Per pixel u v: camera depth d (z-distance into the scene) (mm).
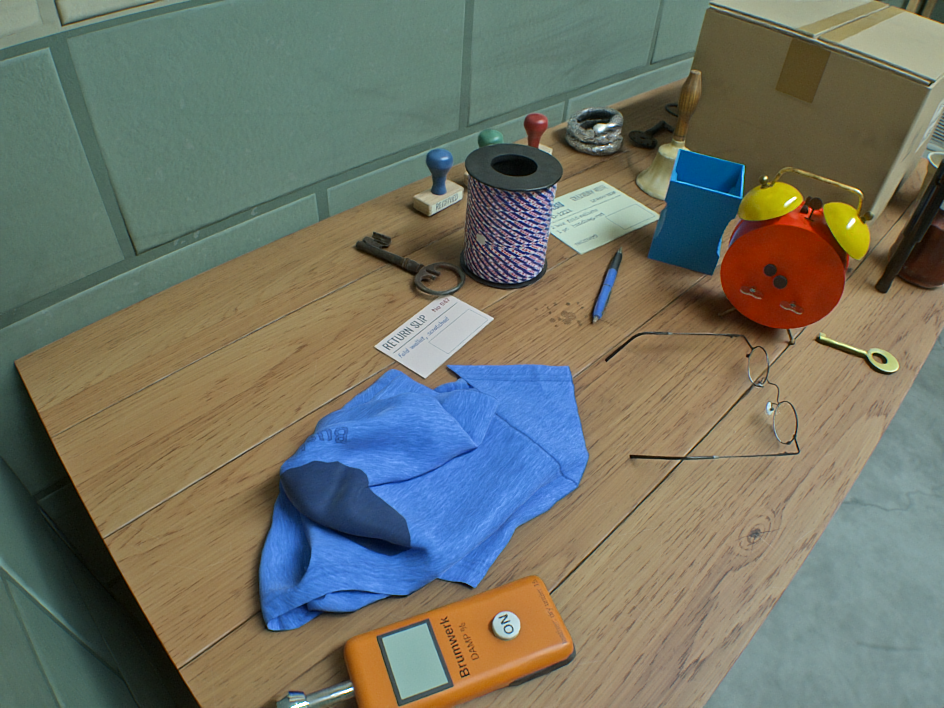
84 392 516
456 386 524
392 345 574
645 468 490
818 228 530
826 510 465
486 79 788
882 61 605
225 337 574
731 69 728
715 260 664
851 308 653
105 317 586
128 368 539
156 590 396
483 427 481
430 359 563
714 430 520
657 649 386
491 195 576
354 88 655
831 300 550
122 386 524
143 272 597
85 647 456
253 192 639
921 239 620
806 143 707
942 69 609
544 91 884
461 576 414
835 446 512
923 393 1765
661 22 993
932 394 1764
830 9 754
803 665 1184
